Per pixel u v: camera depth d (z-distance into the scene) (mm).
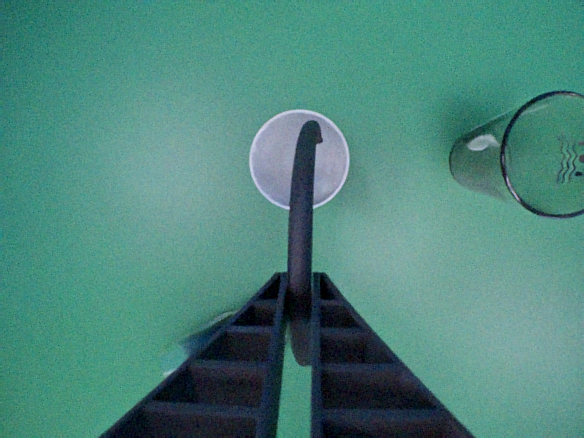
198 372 74
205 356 78
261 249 287
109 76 278
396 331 286
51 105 287
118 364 317
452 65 251
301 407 305
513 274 269
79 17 273
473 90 252
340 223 277
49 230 304
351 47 256
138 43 271
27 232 307
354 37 255
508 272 269
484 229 266
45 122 289
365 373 71
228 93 271
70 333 318
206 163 281
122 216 295
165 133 280
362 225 276
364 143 266
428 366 287
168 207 289
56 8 273
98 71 278
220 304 297
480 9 243
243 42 264
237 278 292
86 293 310
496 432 290
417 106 258
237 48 265
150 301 304
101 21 271
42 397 335
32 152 295
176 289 299
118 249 300
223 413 62
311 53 260
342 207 275
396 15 250
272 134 222
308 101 266
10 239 310
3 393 341
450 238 270
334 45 257
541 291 269
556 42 240
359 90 261
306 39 259
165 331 307
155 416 63
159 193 288
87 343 318
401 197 269
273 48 262
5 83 288
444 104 256
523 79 247
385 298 282
